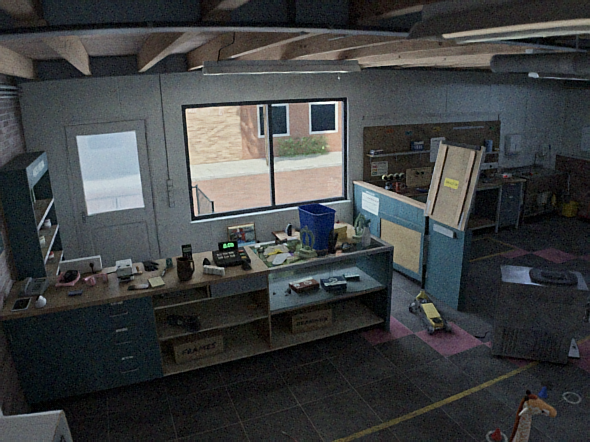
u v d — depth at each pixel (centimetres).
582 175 799.7
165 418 337.6
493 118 758.0
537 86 783.1
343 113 646.9
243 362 410.2
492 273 583.4
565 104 825.2
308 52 350.8
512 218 745.3
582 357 386.9
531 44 216.4
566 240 692.4
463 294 487.9
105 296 338.1
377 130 668.9
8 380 299.4
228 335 436.3
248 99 583.4
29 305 322.6
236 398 361.5
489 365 389.2
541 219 806.5
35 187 474.3
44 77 473.1
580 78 608.3
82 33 144.1
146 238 579.1
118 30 145.2
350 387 371.4
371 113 660.2
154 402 356.4
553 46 220.5
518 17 95.1
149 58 352.7
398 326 465.0
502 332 392.4
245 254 403.3
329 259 404.3
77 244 544.8
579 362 380.0
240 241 613.2
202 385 378.6
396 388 367.0
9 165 377.1
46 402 345.7
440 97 701.9
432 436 310.4
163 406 351.5
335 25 160.8
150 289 349.6
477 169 449.5
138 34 322.1
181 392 369.2
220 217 612.4
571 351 382.4
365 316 465.1
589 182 787.1
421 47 311.5
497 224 734.8
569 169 812.1
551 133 829.3
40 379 331.5
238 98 577.9
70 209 531.1
